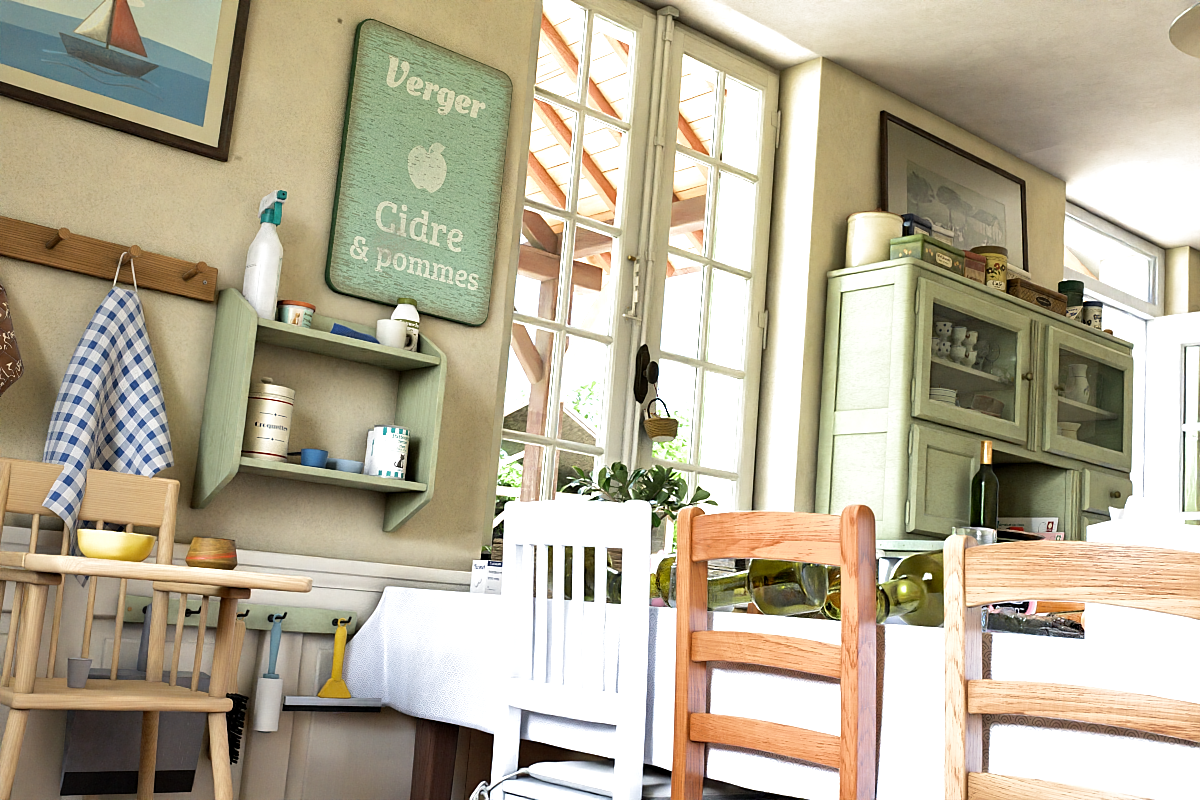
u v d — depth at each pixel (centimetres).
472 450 299.8
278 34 274.4
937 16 361.7
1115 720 144.2
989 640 166.4
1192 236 531.9
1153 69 383.4
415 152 292.1
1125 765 149.8
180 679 241.4
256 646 261.2
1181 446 521.4
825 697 185.0
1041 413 403.2
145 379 241.2
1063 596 148.3
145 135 252.5
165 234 255.4
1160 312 545.1
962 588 161.4
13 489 217.8
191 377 257.0
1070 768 154.9
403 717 281.1
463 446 298.3
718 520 193.1
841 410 374.6
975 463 374.3
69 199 243.7
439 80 297.4
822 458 376.1
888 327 366.7
